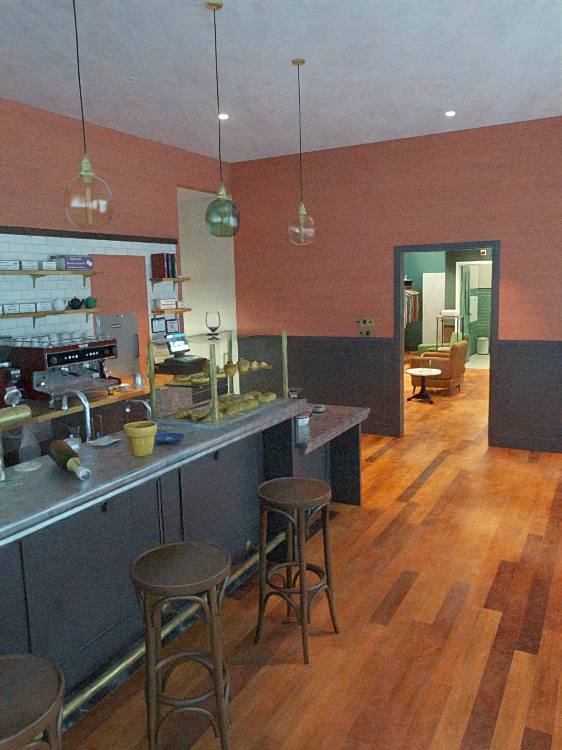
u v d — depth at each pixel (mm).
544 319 6003
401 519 4555
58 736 1535
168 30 3520
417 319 14854
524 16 3472
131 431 2554
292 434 3732
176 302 6438
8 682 1572
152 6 3211
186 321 8130
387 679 2742
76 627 2527
